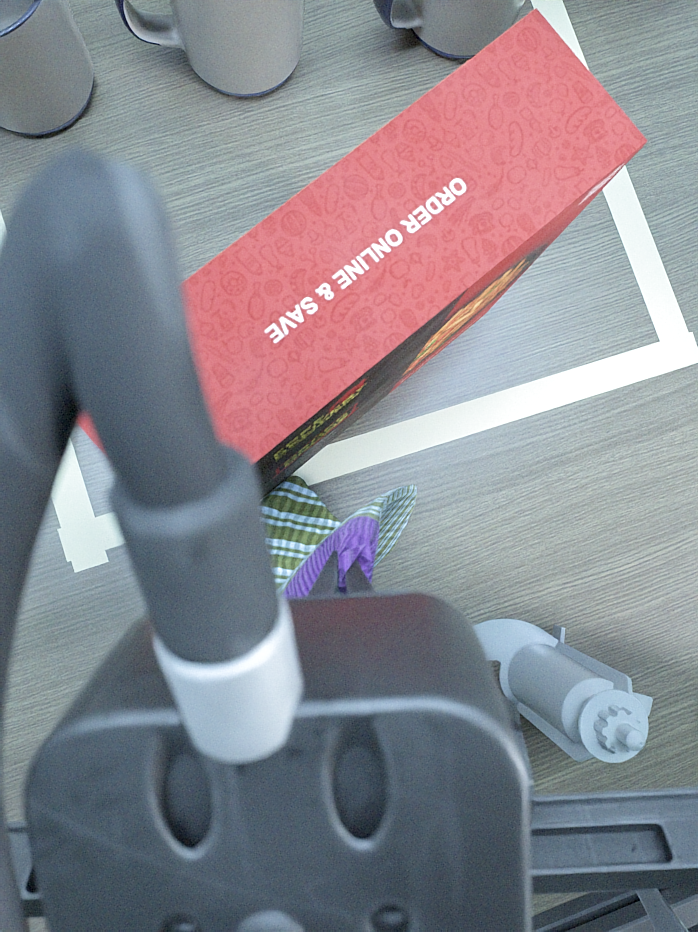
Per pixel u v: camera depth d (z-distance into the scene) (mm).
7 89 385
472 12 415
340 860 64
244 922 66
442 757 62
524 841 64
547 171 239
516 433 451
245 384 227
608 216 465
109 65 446
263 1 364
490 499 447
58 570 424
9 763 414
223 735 58
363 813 65
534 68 241
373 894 65
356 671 66
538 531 448
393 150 236
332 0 460
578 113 242
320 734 61
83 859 65
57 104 413
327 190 233
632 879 142
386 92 459
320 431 307
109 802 63
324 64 457
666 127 473
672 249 467
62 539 425
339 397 238
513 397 452
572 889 145
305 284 230
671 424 460
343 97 457
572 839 148
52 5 361
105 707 63
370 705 61
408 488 346
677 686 449
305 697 62
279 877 65
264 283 229
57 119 425
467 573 443
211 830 64
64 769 63
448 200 236
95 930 67
